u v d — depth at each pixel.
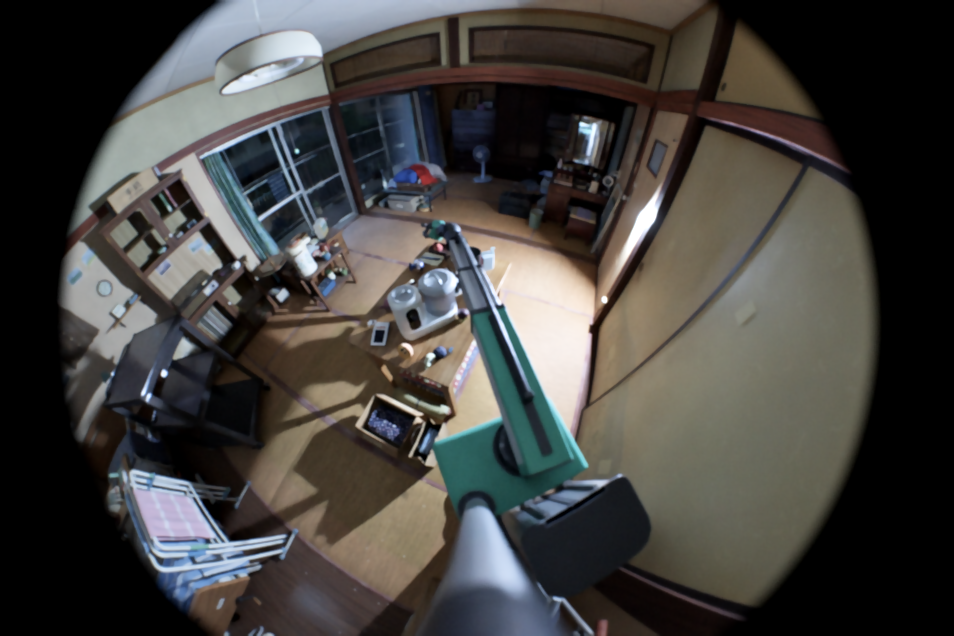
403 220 3.178
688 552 0.264
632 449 0.736
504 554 0.118
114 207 0.476
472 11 0.969
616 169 2.440
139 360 0.615
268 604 0.615
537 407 0.448
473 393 1.665
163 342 0.692
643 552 0.389
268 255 2.213
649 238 1.201
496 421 0.582
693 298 0.690
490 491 0.475
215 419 1.245
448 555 1.013
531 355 1.844
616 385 1.130
